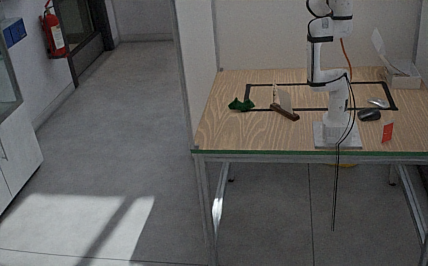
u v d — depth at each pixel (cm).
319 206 258.5
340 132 170.4
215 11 234.6
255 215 257.2
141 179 299.6
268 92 221.5
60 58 392.4
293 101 210.4
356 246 229.1
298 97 213.4
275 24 233.1
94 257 241.3
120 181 300.1
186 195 279.7
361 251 225.8
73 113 397.7
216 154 183.1
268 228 247.0
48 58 395.9
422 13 213.3
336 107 169.6
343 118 172.1
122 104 403.8
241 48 243.2
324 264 221.2
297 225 246.8
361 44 231.0
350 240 233.2
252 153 178.6
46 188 301.8
